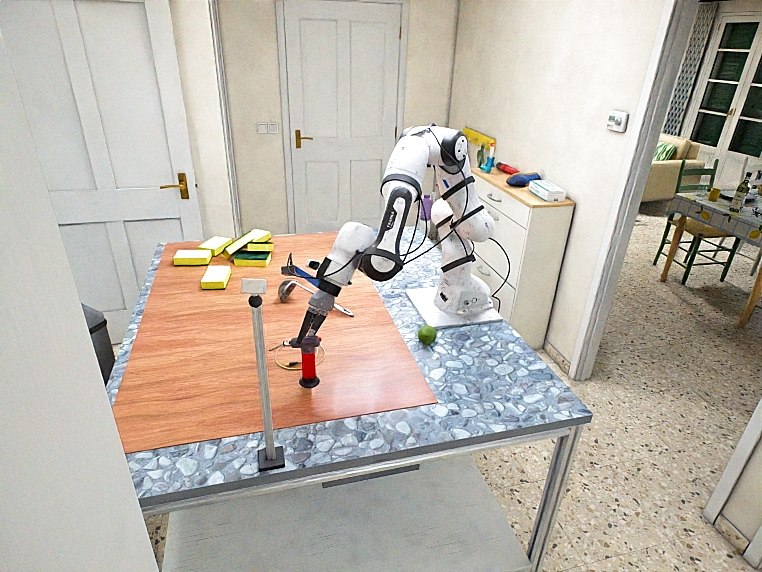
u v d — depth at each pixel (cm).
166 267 204.1
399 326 168.7
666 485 221.5
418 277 203.7
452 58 408.8
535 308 299.1
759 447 182.2
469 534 170.9
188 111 268.3
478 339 163.0
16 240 16.1
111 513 22.7
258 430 122.1
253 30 362.2
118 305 296.8
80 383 20.4
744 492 189.7
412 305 182.3
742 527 191.9
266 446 110.5
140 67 244.0
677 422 258.9
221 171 287.2
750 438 183.8
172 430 121.2
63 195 260.1
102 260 282.1
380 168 437.6
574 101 265.8
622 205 238.4
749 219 331.2
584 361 282.3
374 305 180.7
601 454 237.0
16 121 16.9
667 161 563.5
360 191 441.7
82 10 227.9
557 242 280.4
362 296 186.7
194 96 265.7
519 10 308.9
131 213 273.2
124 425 122.3
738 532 192.9
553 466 144.1
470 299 175.7
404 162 131.1
